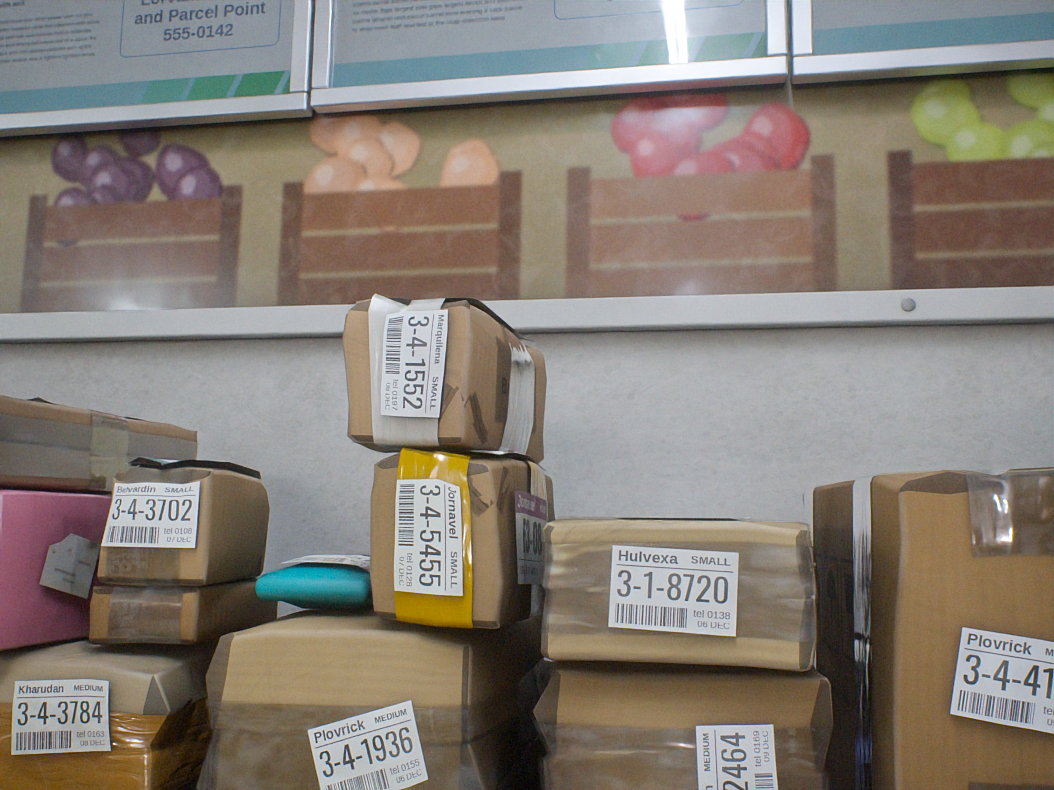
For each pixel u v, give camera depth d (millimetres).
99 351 1047
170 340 1033
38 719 499
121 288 1039
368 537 963
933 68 882
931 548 454
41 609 530
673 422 922
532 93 953
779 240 914
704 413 918
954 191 890
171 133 1053
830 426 894
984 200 884
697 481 910
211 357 1021
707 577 446
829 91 924
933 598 448
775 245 914
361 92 983
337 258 996
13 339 1046
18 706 502
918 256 888
